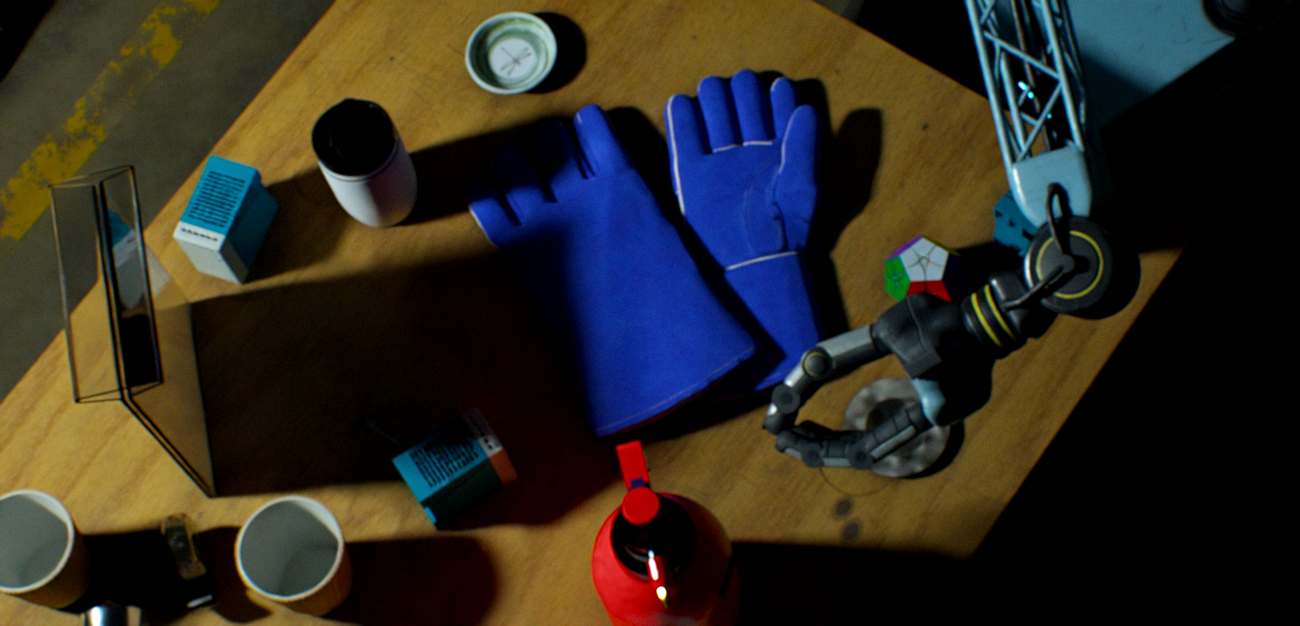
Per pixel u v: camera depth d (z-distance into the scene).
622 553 2.126
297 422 2.451
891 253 2.446
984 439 2.361
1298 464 3.137
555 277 2.453
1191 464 3.153
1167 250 2.413
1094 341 2.386
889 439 2.045
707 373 2.365
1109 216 2.027
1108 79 2.636
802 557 2.337
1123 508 3.142
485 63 2.570
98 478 2.453
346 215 2.533
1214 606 3.080
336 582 2.299
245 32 3.564
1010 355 2.390
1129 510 3.140
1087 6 2.672
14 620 2.406
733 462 2.382
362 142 2.396
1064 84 2.002
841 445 2.064
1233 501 3.128
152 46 3.573
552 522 2.380
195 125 3.515
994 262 2.429
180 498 2.435
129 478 2.449
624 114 2.540
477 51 2.572
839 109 2.513
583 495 2.387
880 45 2.536
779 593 2.326
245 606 2.384
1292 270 3.238
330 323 2.488
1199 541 3.114
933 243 2.376
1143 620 3.084
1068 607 3.101
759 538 2.349
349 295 2.498
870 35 2.542
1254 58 2.952
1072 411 2.363
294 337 2.487
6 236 3.482
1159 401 3.190
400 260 2.506
